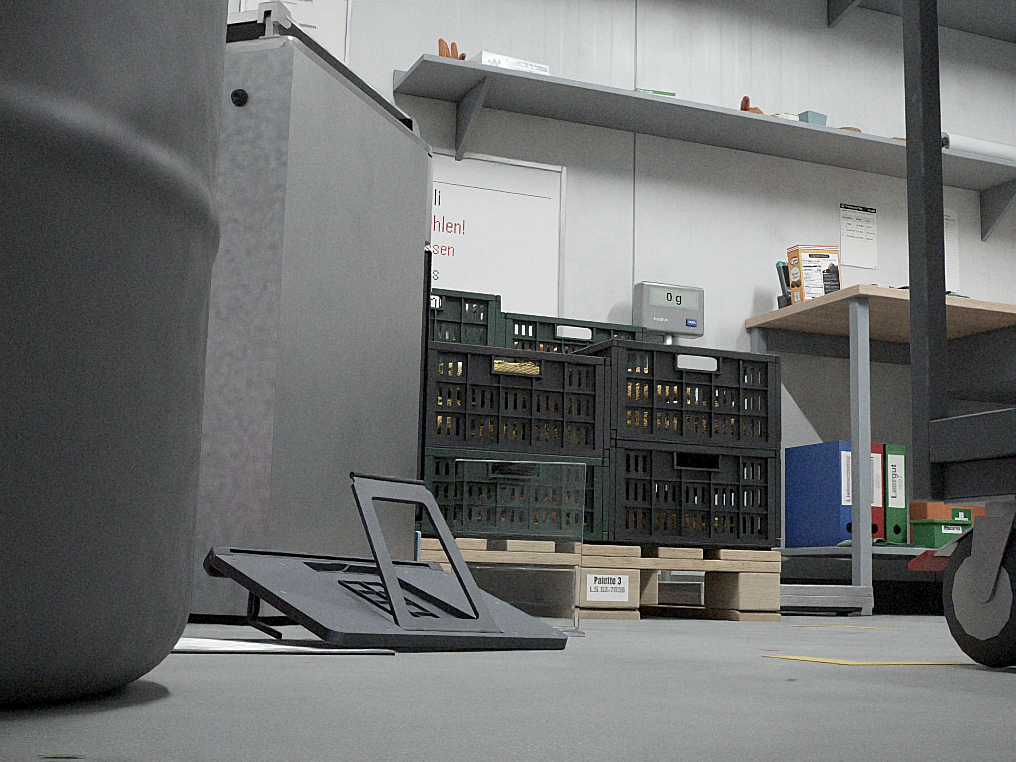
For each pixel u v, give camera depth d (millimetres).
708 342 4265
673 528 2757
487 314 3275
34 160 589
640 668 1066
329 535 1938
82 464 605
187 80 697
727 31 4445
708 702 761
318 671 935
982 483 1161
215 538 1796
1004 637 1154
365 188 2082
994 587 1167
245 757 477
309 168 1907
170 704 663
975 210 4756
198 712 629
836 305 3933
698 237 4300
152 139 659
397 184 2198
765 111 4462
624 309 4165
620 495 2672
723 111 4059
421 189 2293
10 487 570
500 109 4079
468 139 3959
